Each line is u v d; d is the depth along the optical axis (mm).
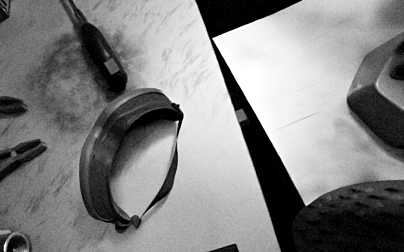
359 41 446
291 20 474
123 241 279
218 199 276
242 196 274
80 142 315
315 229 53
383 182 62
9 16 387
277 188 850
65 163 311
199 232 270
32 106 338
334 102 424
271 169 868
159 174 292
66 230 291
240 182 278
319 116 422
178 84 318
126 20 353
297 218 61
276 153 419
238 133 292
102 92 329
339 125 413
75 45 354
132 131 310
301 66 448
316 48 453
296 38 464
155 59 331
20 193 309
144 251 273
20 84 350
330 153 404
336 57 444
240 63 466
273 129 427
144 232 278
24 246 280
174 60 327
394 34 441
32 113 336
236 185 277
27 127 331
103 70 308
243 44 475
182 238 271
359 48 442
